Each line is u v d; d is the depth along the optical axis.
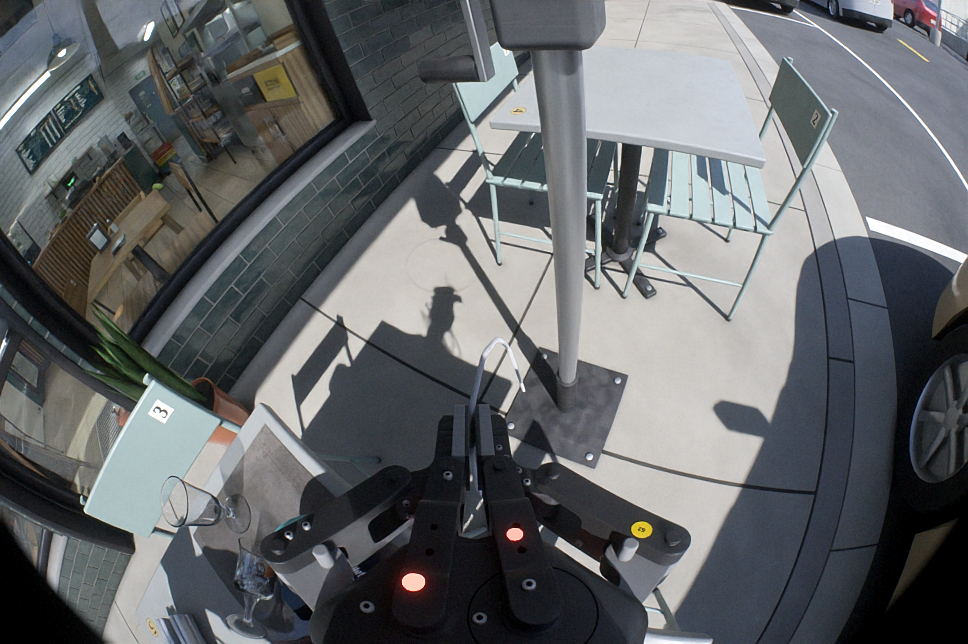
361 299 1.392
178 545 0.172
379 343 1.213
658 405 0.829
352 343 1.235
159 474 0.270
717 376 0.825
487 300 1.258
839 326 0.733
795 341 0.787
